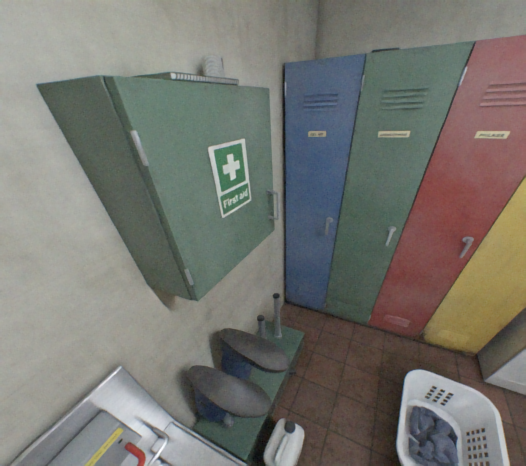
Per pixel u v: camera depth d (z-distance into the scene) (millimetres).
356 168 1070
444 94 806
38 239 410
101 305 543
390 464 1067
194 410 1067
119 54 446
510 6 907
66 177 422
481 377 1381
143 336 681
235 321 1209
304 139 1088
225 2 633
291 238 1483
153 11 479
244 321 1314
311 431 1186
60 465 498
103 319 557
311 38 1144
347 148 1035
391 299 1441
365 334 1667
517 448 1098
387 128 931
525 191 870
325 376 1422
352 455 1100
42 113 373
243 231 690
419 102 845
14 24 325
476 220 994
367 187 1100
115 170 400
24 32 335
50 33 358
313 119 1022
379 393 1328
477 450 1024
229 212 595
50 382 488
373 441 1142
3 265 379
